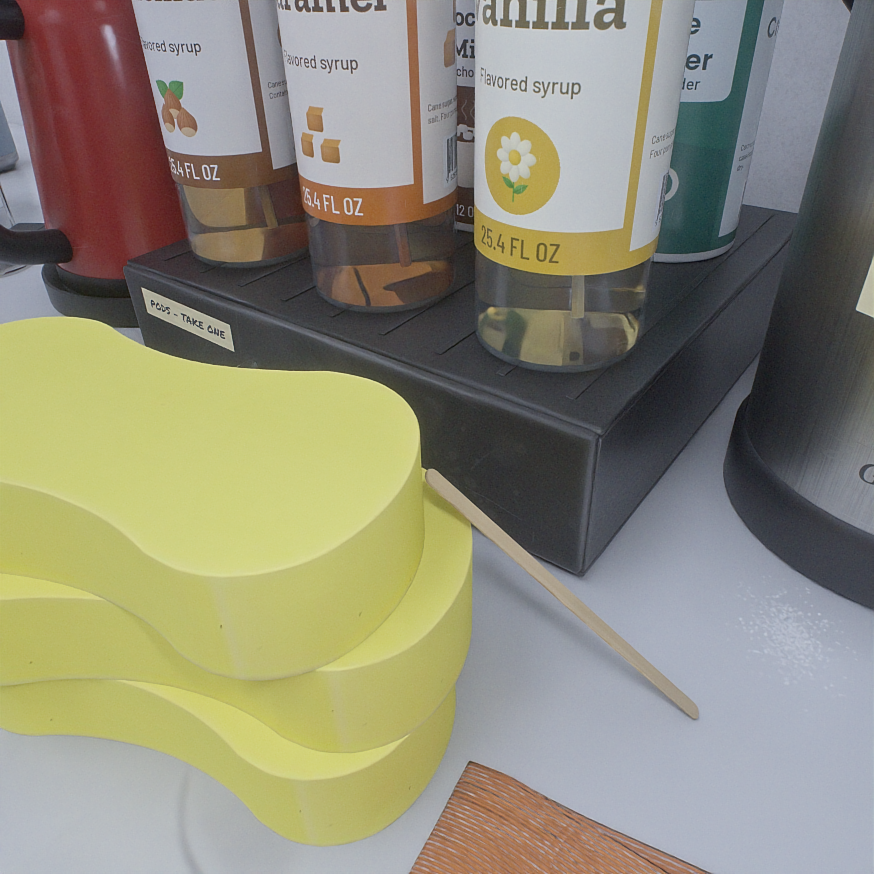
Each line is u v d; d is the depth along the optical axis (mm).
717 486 372
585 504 292
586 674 284
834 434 286
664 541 341
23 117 498
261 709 221
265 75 356
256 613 178
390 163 312
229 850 234
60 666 238
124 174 491
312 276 397
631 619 305
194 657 195
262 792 224
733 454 355
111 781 254
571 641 297
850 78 253
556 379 303
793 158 496
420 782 243
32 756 263
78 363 254
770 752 256
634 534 346
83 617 223
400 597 212
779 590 315
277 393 234
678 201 376
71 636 229
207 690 232
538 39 235
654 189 269
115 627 225
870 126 244
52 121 478
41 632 228
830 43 453
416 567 221
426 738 234
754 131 371
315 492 193
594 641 296
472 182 423
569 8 227
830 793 243
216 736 227
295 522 184
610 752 257
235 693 225
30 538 213
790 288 300
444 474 335
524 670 286
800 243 292
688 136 358
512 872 223
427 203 329
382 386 236
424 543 233
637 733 263
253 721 227
